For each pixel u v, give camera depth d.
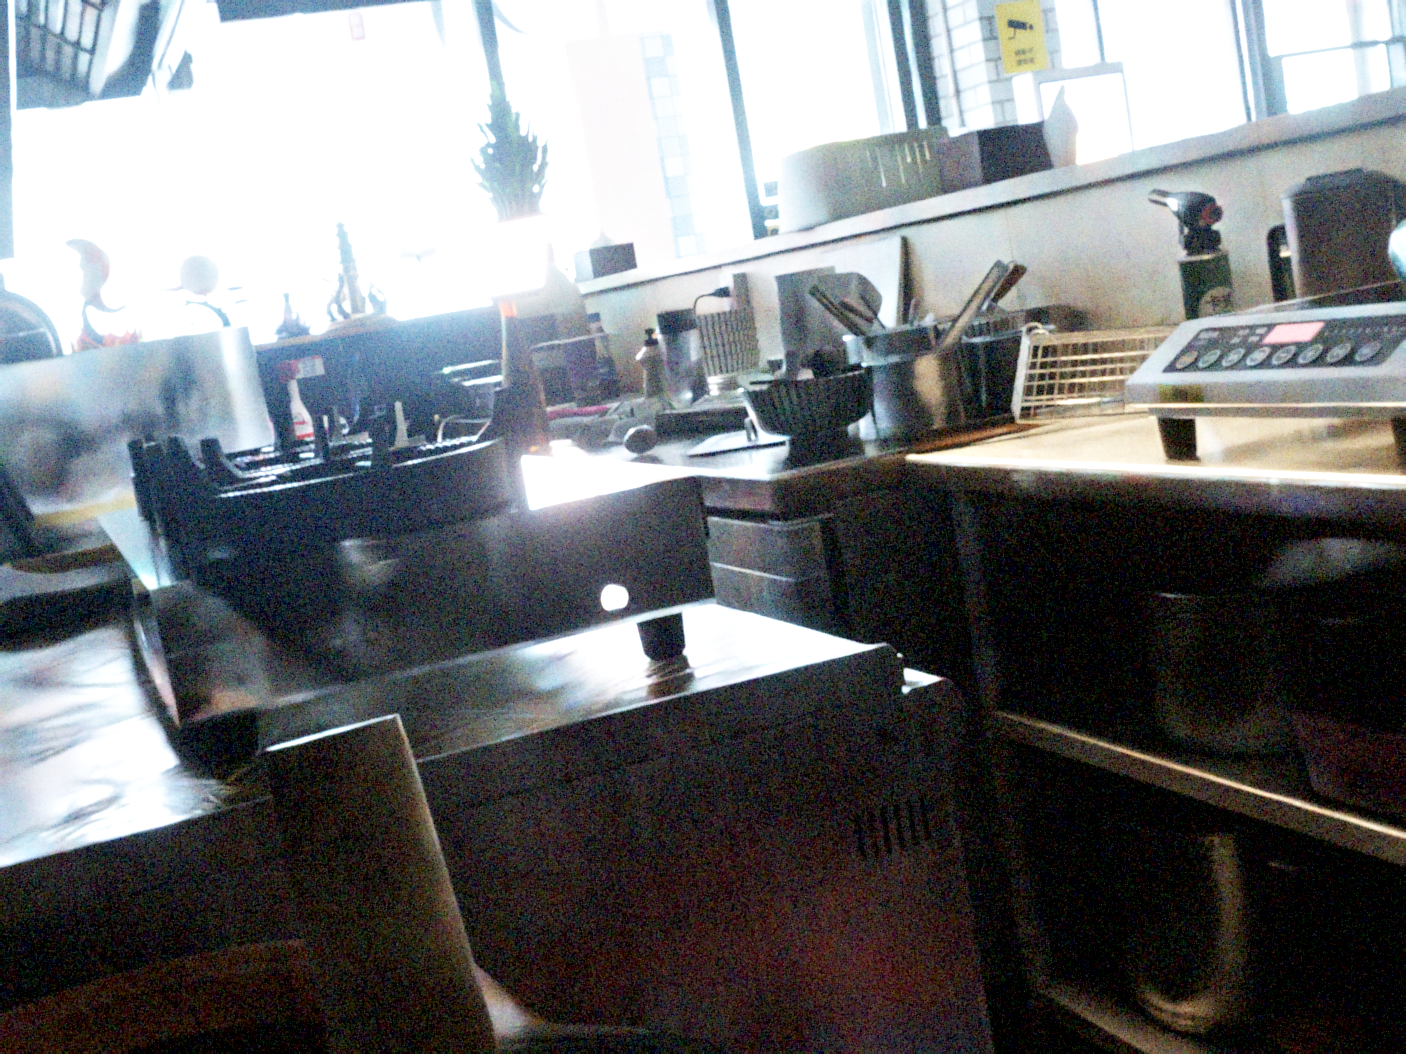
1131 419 2.179
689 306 4.444
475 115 5.884
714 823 0.967
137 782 1.033
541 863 0.935
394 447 1.225
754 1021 0.984
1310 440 1.720
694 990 0.971
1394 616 1.831
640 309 4.786
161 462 1.295
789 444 2.465
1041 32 6.364
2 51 1.023
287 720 1.138
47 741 1.212
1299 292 2.170
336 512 1.044
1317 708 1.708
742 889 0.977
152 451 1.291
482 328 5.856
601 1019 0.953
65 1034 0.724
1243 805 1.761
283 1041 0.811
